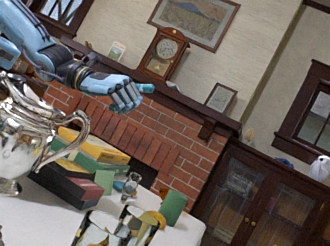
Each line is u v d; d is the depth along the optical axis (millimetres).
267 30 2665
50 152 1195
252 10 2715
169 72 2616
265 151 2747
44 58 750
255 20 2698
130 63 2865
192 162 2438
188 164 2442
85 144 1197
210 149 2426
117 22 2952
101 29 2974
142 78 2511
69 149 695
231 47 2704
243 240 2384
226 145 2512
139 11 2924
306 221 2318
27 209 643
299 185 2364
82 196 770
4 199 632
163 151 2482
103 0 3279
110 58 2597
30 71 3287
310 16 2839
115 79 731
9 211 596
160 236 916
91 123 2636
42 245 541
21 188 704
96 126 2636
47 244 553
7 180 652
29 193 726
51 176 800
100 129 2612
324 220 2545
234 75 2664
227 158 2496
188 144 2464
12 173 645
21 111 635
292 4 2655
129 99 731
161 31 2650
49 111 651
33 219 616
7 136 620
